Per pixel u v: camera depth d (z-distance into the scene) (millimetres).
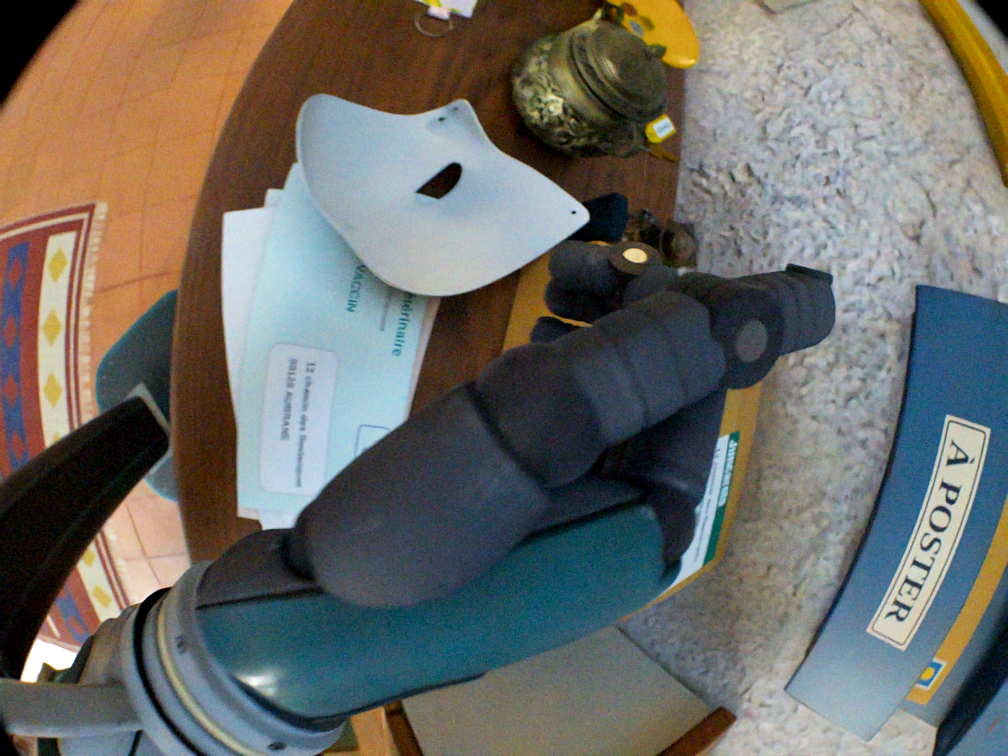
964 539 93
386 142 193
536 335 123
